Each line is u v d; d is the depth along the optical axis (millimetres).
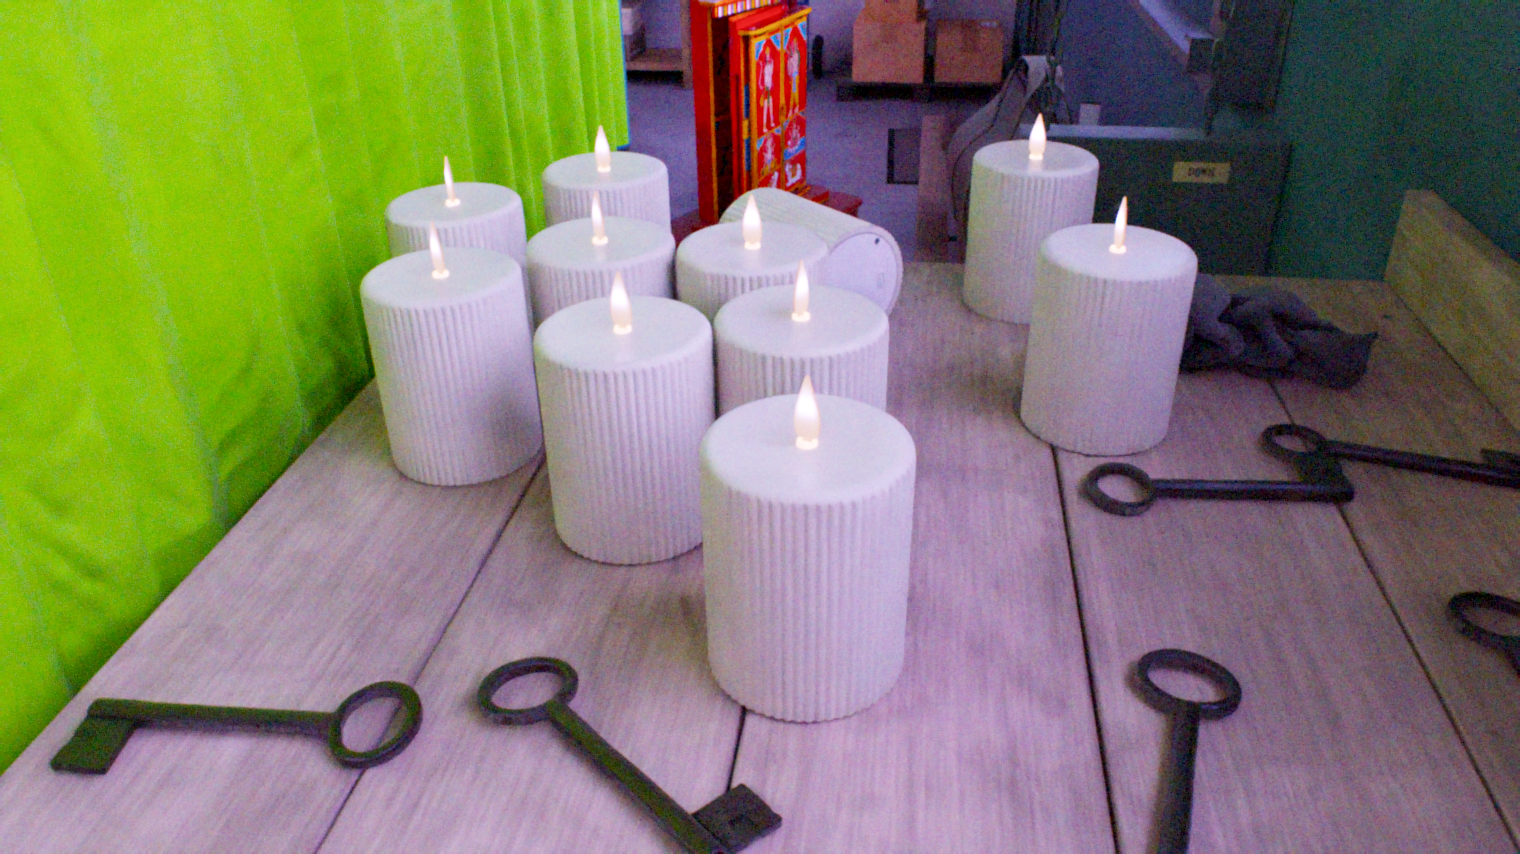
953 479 642
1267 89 1276
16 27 502
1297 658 506
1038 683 496
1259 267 1259
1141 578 559
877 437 460
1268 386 733
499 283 610
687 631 530
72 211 544
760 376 541
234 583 568
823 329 553
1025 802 438
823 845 422
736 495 433
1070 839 422
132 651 523
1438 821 424
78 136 535
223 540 601
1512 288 686
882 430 465
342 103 810
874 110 4784
